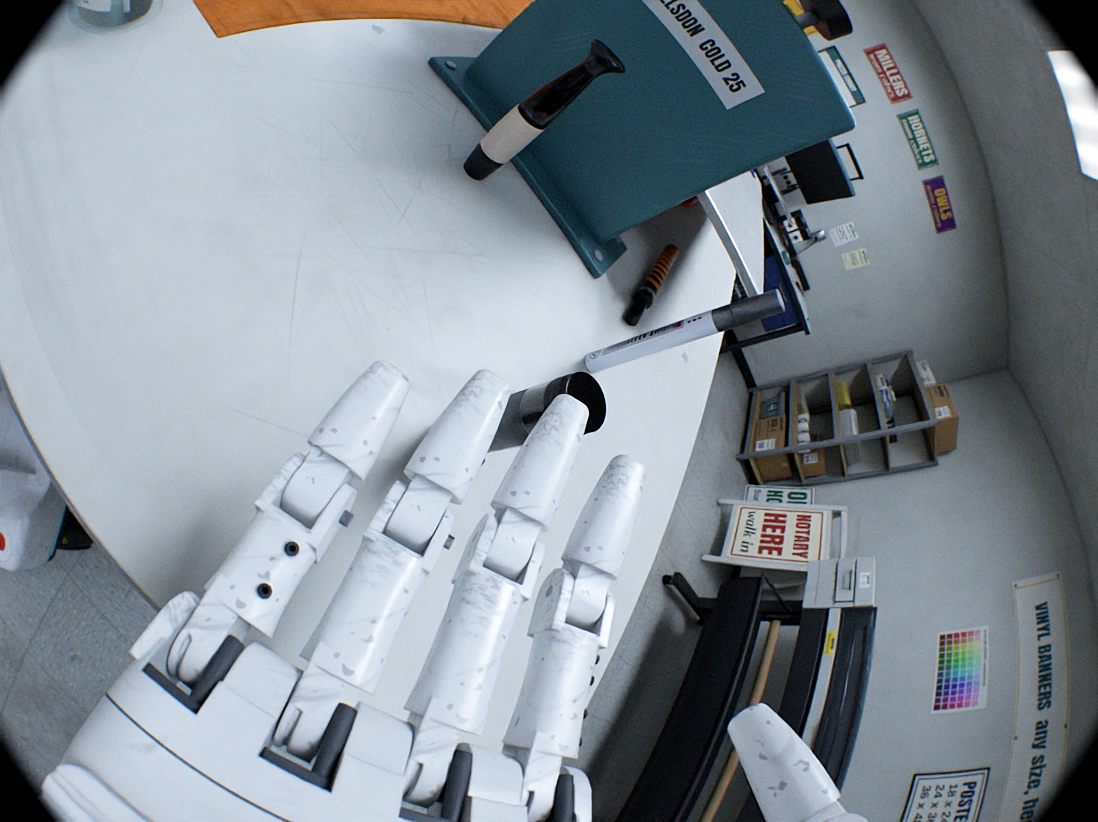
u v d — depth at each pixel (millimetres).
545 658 66
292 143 141
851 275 2248
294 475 61
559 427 90
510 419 137
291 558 52
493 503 83
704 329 206
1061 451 889
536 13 175
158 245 94
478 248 220
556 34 185
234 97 113
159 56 69
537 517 80
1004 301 1443
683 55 165
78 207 59
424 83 209
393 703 134
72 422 65
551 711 57
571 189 275
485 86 235
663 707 1717
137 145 77
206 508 103
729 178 215
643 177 243
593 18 167
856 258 2142
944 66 771
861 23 953
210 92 101
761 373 3263
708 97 180
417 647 150
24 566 155
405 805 741
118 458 79
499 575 71
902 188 1591
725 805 1214
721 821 1136
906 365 2362
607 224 283
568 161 259
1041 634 555
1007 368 1665
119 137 67
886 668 1264
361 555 60
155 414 93
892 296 2128
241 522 112
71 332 65
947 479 1724
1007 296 1402
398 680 139
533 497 81
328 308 152
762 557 2000
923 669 1081
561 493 86
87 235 66
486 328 214
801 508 2112
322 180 153
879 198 1752
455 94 229
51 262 53
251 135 123
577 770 53
